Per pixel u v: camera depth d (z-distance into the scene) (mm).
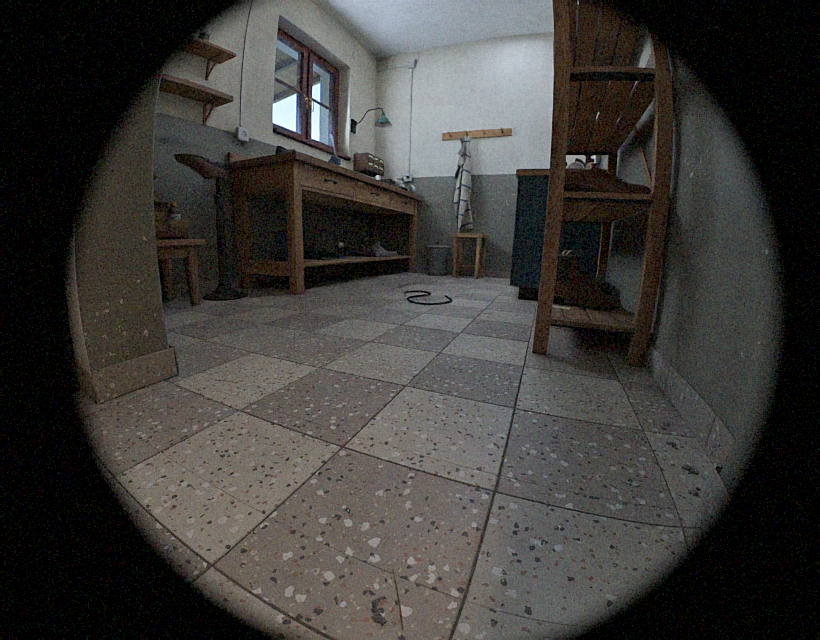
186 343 966
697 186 628
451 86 3091
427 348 1012
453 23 2652
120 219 575
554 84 825
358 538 342
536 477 450
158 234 1319
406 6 2421
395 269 3713
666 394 698
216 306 1524
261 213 2233
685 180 696
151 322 667
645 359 885
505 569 306
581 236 1798
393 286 2412
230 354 895
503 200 3133
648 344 875
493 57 2884
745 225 433
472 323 1352
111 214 554
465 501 405
